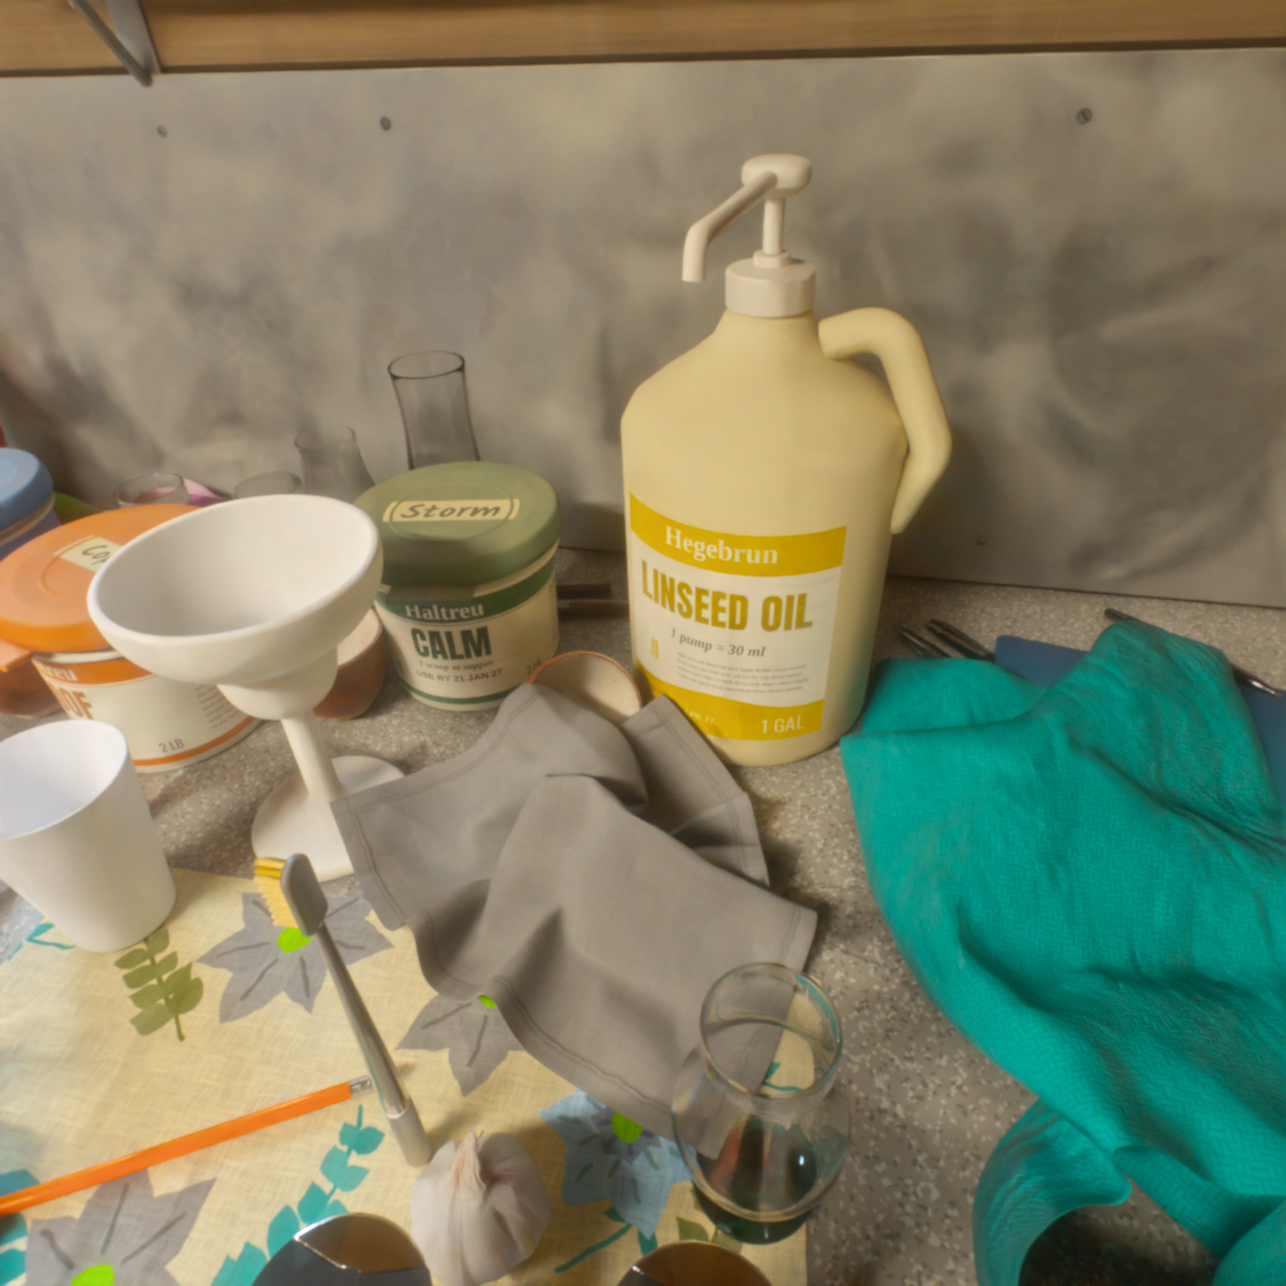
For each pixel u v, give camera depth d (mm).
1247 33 451
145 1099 377
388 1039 396
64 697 505
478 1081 379
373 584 391
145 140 602
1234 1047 338
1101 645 524
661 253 576
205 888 467
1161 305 533
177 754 533
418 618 527
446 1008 407
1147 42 463
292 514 445
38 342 723
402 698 589
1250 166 482
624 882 419
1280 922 400
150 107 588
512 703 477
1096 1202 290
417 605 489
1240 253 508
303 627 359
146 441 763
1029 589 669
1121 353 554
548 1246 328
